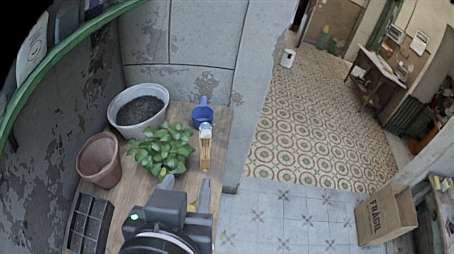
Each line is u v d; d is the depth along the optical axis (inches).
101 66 18.76
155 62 25.10
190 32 21.33
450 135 32.33
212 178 23.92
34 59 3.48
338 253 56.57
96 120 21.99
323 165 73.48
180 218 5.79
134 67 25.29
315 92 99.53
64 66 10.84
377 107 95.57
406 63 71.16
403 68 70.39
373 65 82.27
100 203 17.70
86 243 14.96
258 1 16.99
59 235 14.42
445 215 35.40
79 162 16.53
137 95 25.25
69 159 16.95
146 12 17.17
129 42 21.00
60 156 14.89
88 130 20.45
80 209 16.53
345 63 140.66
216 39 22.58
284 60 104.10
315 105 92.73
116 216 18.92
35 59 3.64
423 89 67.31
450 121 31.70
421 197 46.22
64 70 11.18
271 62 24.93
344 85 114.27
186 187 22.66
